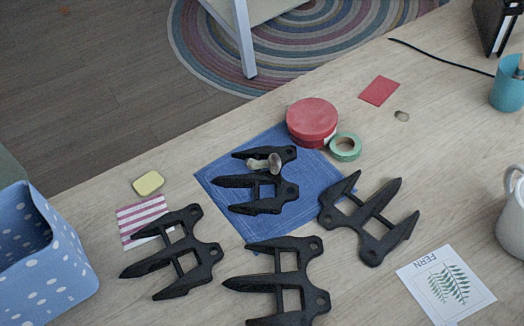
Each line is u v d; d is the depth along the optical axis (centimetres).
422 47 85.7
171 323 58.7
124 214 69.8
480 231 61.8
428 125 74.0
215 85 196.2
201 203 69.6
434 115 75.2
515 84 68.6
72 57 220.0
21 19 244.6
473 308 55.8
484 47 82.8
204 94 194.3
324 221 64.0
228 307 59.1
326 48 202.9
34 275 53.1
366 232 62.2
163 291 59.6
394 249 61.0
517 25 86.3
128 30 229.1
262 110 80.5
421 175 68.3
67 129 190.1
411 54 84.9
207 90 195.7
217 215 67.9
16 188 58.2
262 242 62.3
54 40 230.2
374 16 212.9
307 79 84.1
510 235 57.2
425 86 79.5
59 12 245.3
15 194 58.6
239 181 69.8
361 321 56.3
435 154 70.4
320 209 66.4
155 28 227.7
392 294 57.9
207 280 60.8
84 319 60.5
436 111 75.7
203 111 188.0
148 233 66.0
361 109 77.9
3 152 148.5
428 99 77.5
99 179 74.8
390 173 69.1
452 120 74.1
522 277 57.6
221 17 187.6
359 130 75.0
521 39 83.8
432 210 64.5
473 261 59.4
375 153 71.7
